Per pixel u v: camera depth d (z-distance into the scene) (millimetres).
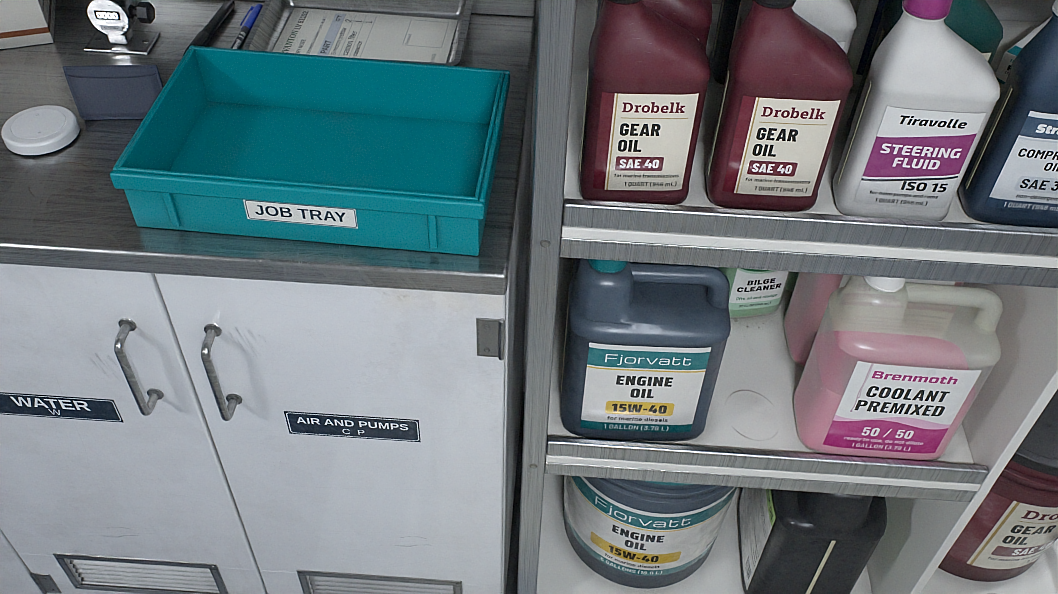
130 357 1088
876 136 898
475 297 984
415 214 929
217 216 956
